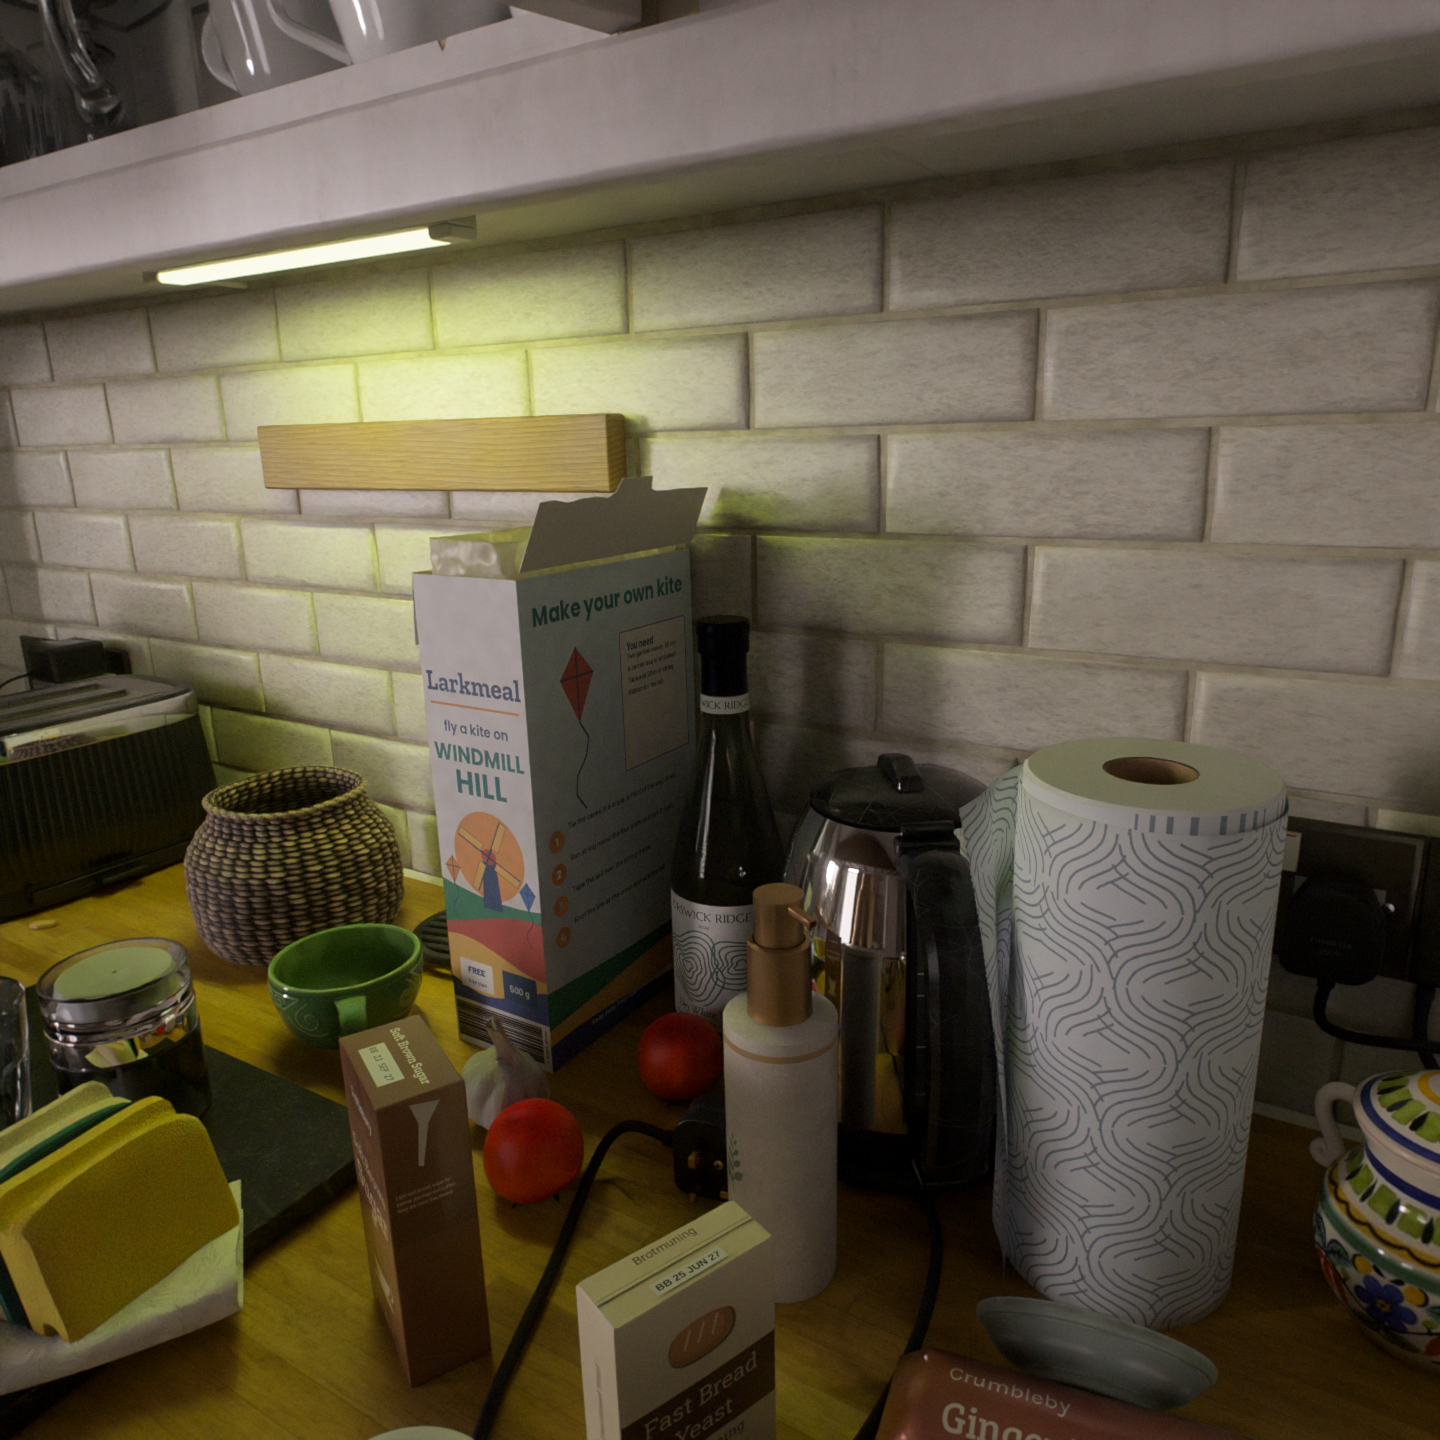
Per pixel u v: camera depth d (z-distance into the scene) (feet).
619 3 1.243
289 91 1.626
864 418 2.276
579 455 2.600
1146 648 2.080
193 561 3.674
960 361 2.138
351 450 3.019
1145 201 1.901
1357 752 1.930
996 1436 1.309
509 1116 1.953
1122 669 2.120
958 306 2.129
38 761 3.126
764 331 2.361
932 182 2.100
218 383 3.397
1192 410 1.944
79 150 1.930
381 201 1.538
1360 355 1.788
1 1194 1.593
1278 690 1.975
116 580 3.958
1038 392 2.088
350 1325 1.702
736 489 2.478
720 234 2.348
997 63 1.069
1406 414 1.786
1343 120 1.737
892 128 1.146
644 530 2.358
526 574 2.117
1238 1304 1.700
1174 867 1.443
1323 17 0.925
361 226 1.601
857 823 1.870
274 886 2.731
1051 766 1.643
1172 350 1.934
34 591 4.292
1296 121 1.746
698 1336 1.342
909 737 2.412
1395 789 1.912
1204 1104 1.549
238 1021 2.602
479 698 2.200
